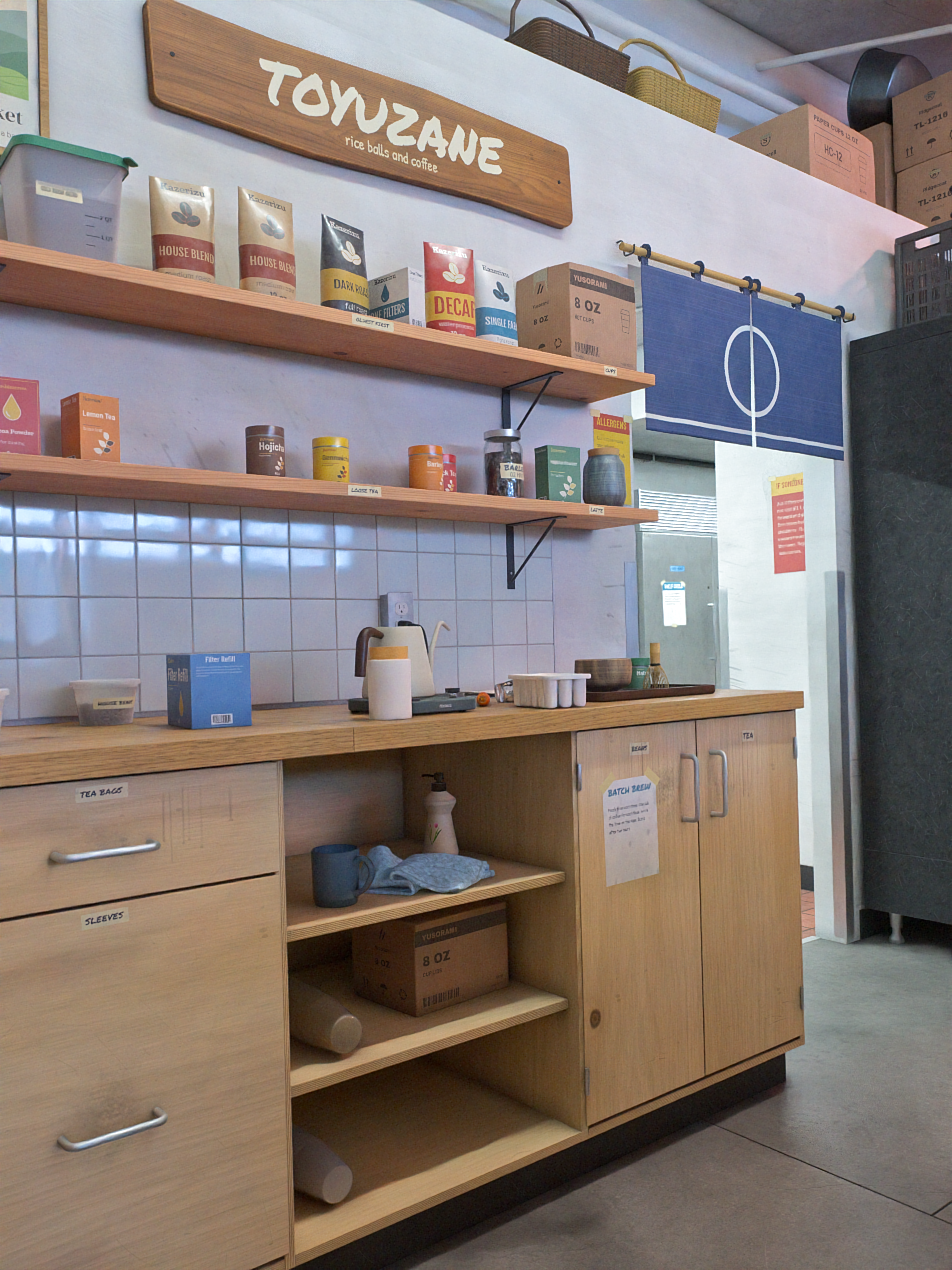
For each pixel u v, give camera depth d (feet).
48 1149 4.546
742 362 10.483
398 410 8.066
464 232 8.499
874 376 11.597
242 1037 5.118
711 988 7.313
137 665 6.746
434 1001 6.417
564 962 6.621
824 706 11.858
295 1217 5.630
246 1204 5.116
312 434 7.594
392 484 8.019
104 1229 4.689
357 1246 5.713
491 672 8.569
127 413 6.753
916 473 11.243
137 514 6.763
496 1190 6.323
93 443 6.103
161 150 6.926
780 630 14.505
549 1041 6.743
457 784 7.439
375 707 5.917
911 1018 9.379
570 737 6.541
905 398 11.323
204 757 4.954
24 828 4.509
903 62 13.771
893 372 11.424
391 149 7.958
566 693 6.565
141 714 6.774
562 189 9.064
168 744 4.846
